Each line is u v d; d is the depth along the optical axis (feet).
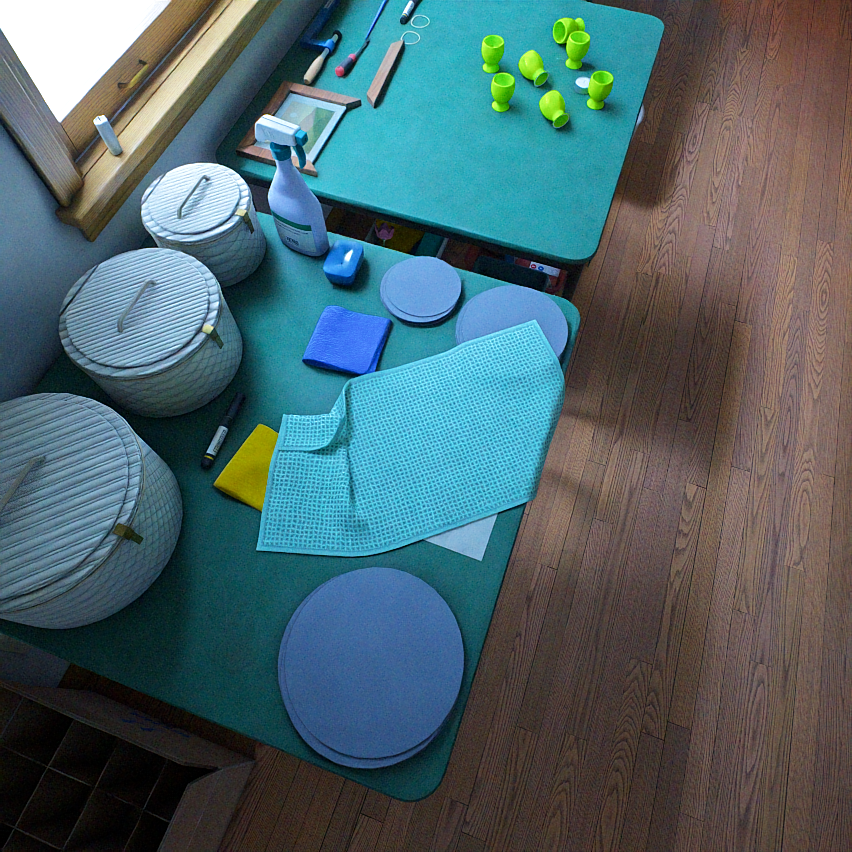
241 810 4.536
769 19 8.809
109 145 3.403
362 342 3.537
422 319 3.612
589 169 4.214
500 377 3.432
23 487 2.601
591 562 5.356
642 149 7.625
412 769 2.627
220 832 4.334
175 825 3.215
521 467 3.228
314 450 3.221
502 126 4.401
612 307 6.561
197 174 3.552
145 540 2.737
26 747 4.170
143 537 2.714
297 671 2.756
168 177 3.541
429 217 4.015
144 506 2.678
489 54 4.510
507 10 5.011
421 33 4.873
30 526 2.527
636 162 7.525
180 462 3.248
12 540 2.501
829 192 7.315
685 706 4.855
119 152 3.461
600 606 5.191
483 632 2.877
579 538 5.449
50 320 3.483
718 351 6.321
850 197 7.280
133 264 3.217
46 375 3.481
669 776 4.642
